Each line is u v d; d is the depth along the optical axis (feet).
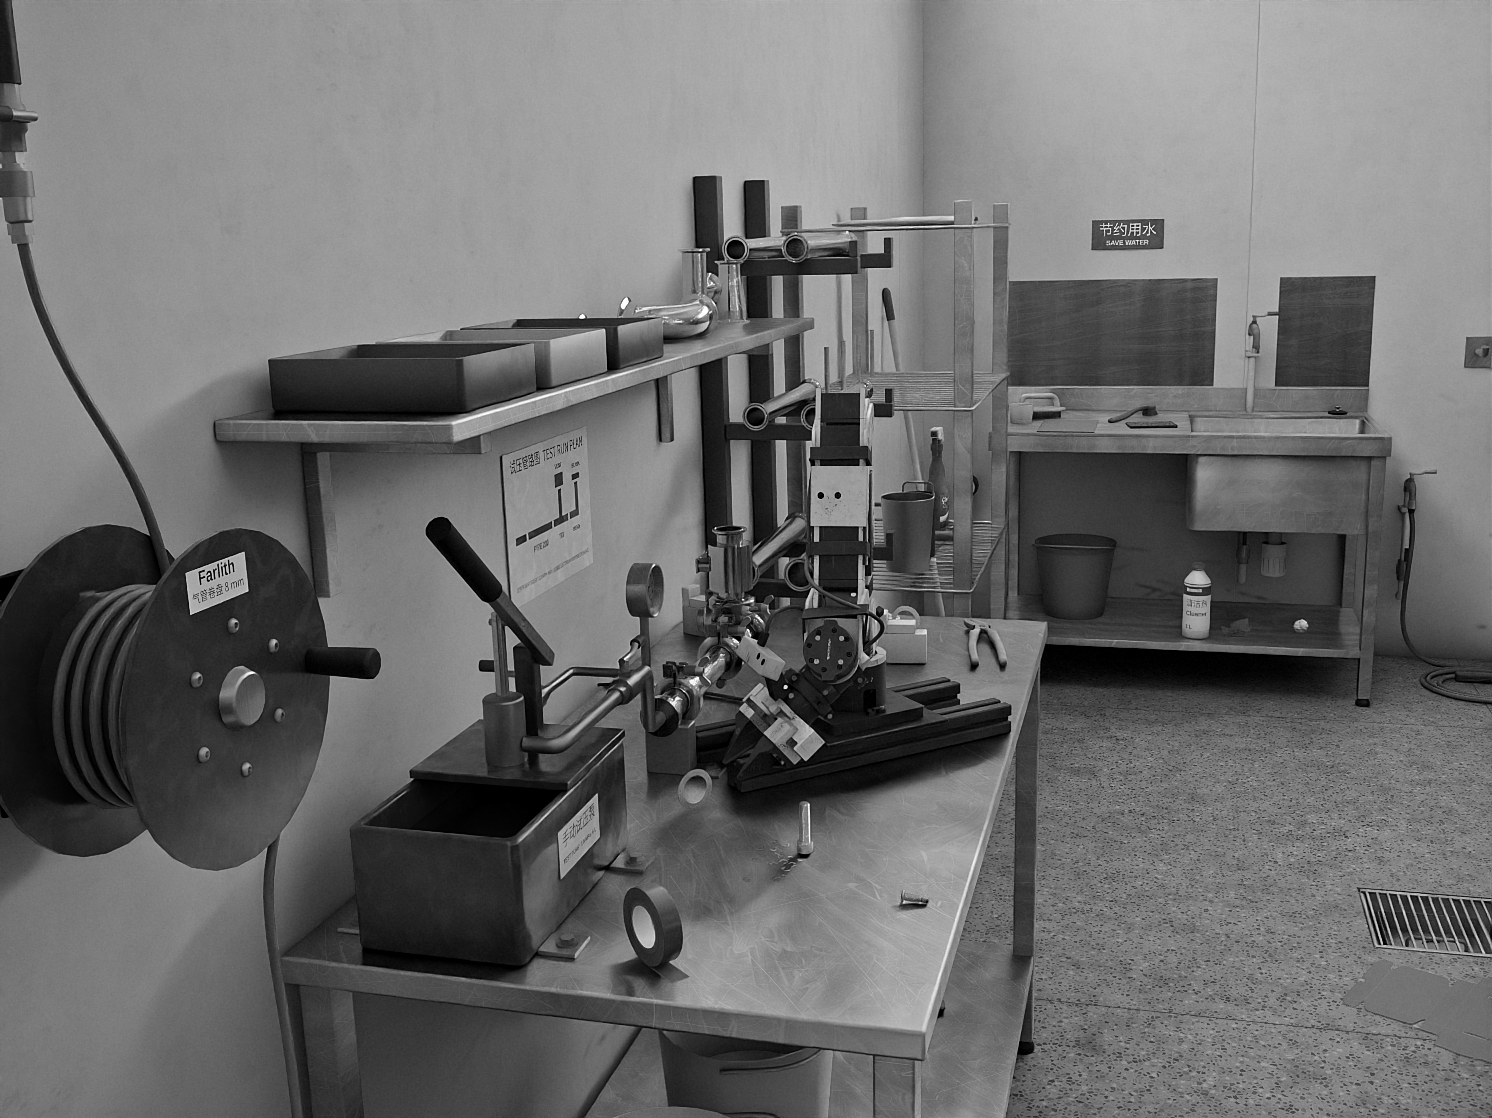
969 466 10.463
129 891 4.122
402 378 4.416
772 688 5.883
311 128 4.875
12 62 3.351
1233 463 15.097
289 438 4.355
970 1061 7.767
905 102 15.741
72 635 3.438
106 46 3.917
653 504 8.311
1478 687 15.666
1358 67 15.610
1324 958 10.064
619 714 7.103
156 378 4.164
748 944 4.788
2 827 3.653
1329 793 12.926
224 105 4.420
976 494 17.687
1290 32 15.708
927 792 6.025
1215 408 16.703
